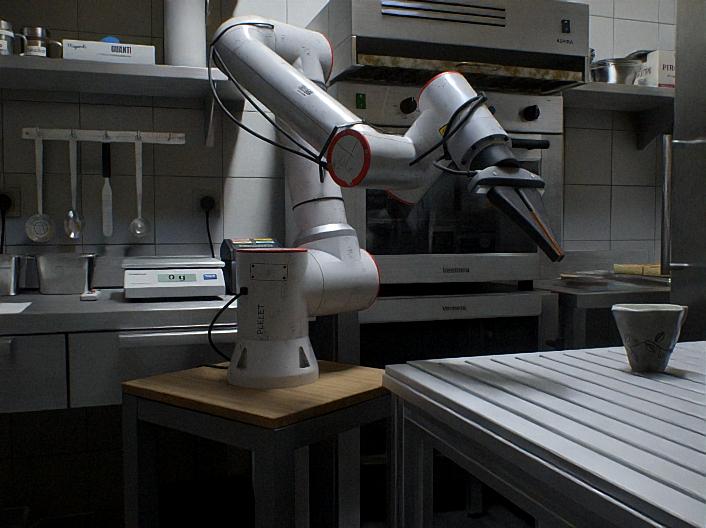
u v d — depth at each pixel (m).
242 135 2.129
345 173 0.961
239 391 1.062
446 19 1.560
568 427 0.678
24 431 1.981
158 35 2.038
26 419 1.981
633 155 2.579
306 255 1.129
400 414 0.954
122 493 2.073
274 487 0.919
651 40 2.578
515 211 0.881
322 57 1.288
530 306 1.794
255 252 1.089
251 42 1.133
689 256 1.713
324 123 0.998
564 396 0.803
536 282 2.142
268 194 2.164
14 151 1.936
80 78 1.795
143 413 1.094
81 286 1.778
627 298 1.825
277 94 1.061
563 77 1.669
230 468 2.171
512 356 1.070
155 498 1.137
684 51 1.714
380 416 1.103
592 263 2.526
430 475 0.962
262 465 0.931
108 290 1.889
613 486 0.531
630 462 0.576
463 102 0.965
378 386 1.095
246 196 2.143
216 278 1.635
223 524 1.943
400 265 1.667
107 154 1.976
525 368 0.963
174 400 1.041
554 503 0.632
